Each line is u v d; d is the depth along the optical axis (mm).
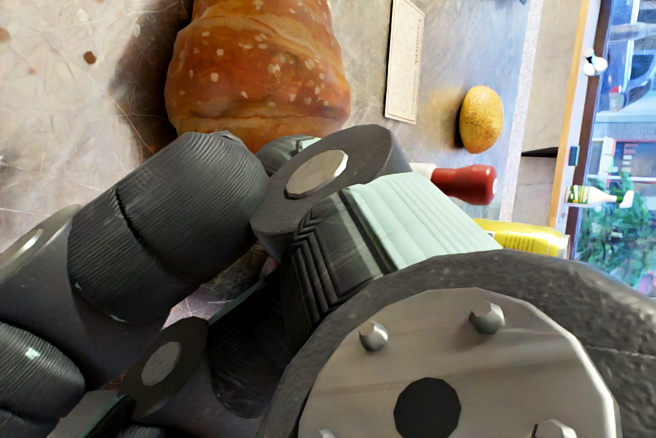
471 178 291
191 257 58
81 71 138
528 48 671
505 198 673
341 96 168
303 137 82
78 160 141
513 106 638
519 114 679
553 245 404
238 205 58
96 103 143
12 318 53
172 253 56
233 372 70
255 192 60
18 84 124
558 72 2130
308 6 165
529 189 2188
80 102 139
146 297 58
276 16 148
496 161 595
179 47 147
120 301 57
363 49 275
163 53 161
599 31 2196
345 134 64
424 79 360
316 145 67
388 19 297
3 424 51
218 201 57
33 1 125
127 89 151
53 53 131
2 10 119
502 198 657
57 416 58
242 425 75
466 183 293
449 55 399
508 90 600
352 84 270
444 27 381
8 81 122
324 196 53
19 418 53
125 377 78
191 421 69
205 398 70
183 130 153
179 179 56
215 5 147
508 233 429
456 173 303
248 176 60
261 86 142
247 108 144
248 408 72
